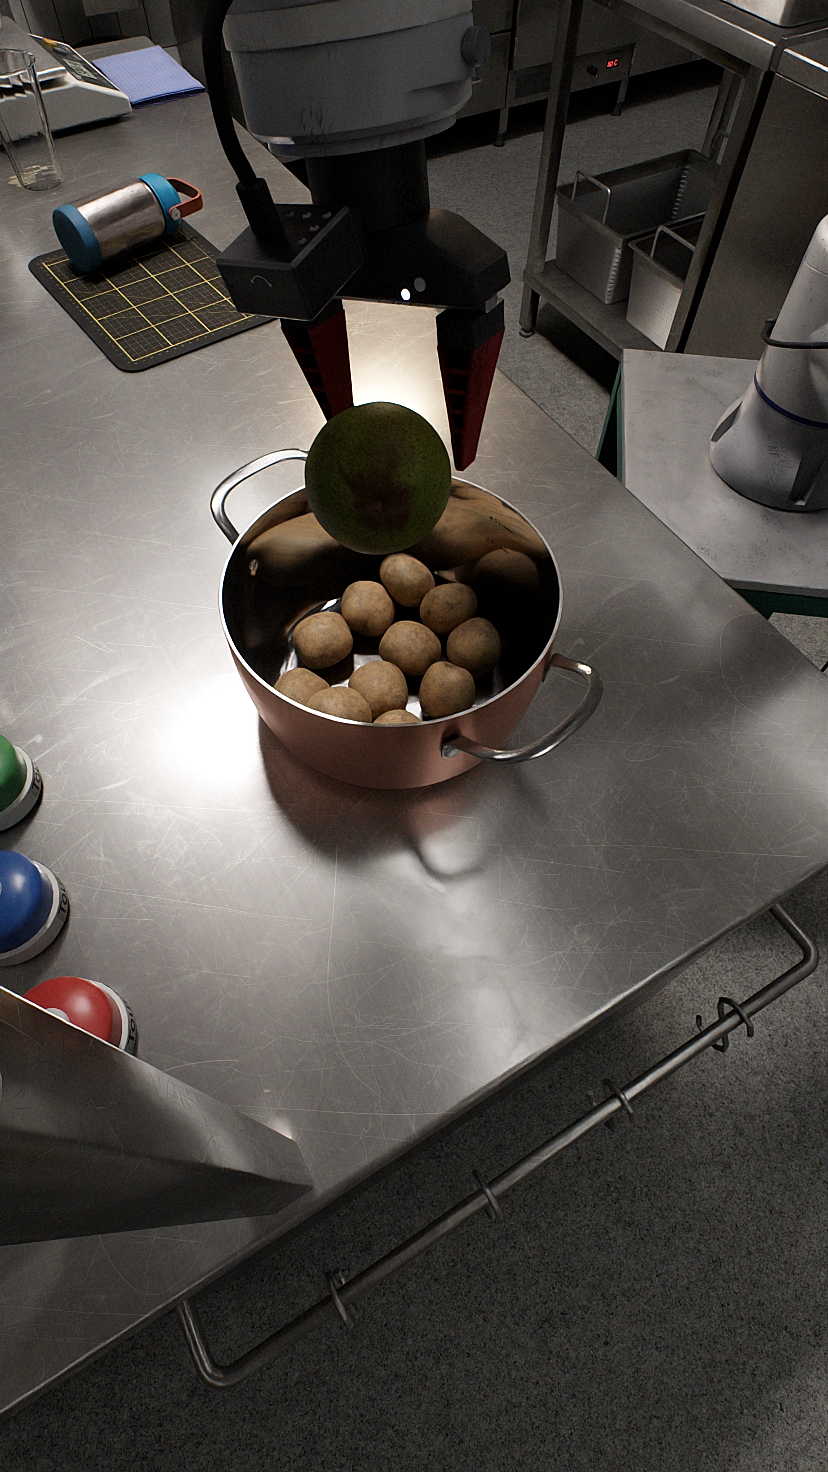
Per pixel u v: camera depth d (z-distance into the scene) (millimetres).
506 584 644
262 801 589
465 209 2894
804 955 632
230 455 797
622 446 1062
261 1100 481
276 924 539
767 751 618
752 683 653
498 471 789
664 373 1132
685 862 567
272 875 558
